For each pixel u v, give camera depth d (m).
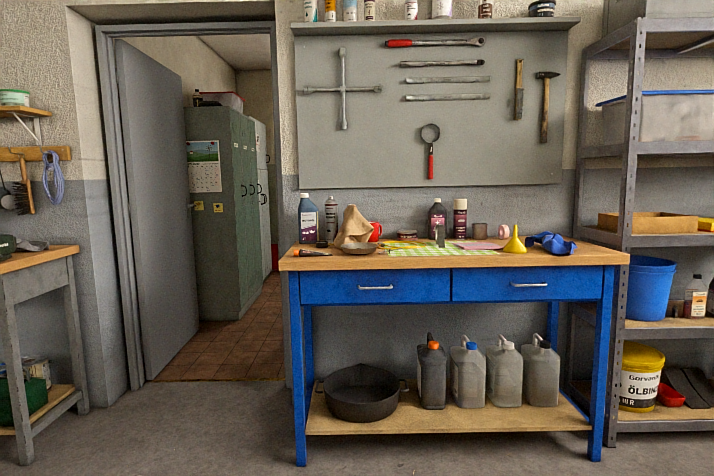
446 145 2.040
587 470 1.710
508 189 2.091
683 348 2.202
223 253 3.534
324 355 2.217
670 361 2.213
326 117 2.024
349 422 1.808
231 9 2.068
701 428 1.835
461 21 1.857
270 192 5.584
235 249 3.529
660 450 1.822
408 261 1.601
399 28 1.900
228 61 4.957
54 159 2.030
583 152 1.999
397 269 1.648
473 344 1.883
